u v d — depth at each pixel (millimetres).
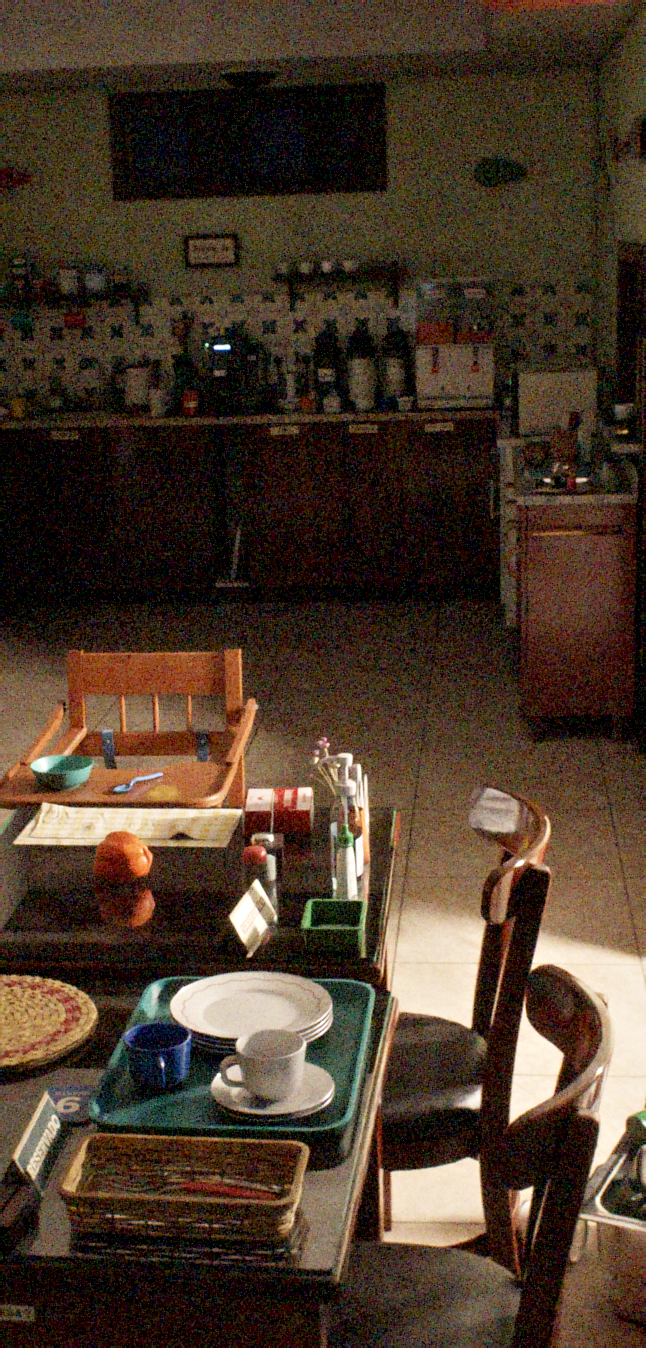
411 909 4802
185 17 7566
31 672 7518
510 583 7556
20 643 8053
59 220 8817
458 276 8553
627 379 7109
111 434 8542
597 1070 1943
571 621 6143
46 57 7664
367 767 6061
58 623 8436
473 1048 2881
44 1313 1825
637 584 6318
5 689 7253
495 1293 2213
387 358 8625
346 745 6323
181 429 8502
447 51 7496
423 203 8624
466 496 8447
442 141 8543
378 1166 2382
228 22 7554
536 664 6193
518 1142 1839
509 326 8720
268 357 8874
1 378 9034
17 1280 1787
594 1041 2047
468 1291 2217
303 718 6685
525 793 5732
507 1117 2692
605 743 6241
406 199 8627
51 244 8850
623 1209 2950
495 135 8512
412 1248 2322
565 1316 2996
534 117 8474
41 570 8745
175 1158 1909
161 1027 2150
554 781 5843
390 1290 2223
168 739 3776
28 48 7662
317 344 8670
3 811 5726
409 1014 3013
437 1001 4231
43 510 8677
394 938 4611
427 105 8509
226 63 7703
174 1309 1803
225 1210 1782
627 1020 4095
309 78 8532
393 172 8602
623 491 6076
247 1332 1798
